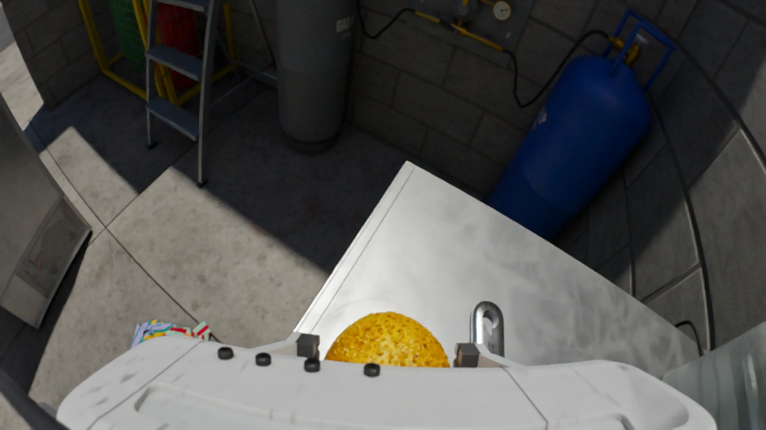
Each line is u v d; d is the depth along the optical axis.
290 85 1.170
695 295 0.349
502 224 0.238
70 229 0.949
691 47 0.512
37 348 0.768
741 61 0.305
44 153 1.278
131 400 0.066
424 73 1.225
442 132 1.374
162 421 0.065
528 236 0.235
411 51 1.188
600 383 0.081
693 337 0.317
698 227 0.395
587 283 0.216
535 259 0.223
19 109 1.467
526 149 0.935
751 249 0.243
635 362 0.179
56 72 1.402
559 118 0.768
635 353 0.183
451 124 1.320
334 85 1.196
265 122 1.569
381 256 0.210
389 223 0.225
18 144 0.638
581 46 0.822
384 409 0.080
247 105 1.635
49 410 0.059
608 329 0.194
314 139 1.373
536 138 0.878
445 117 1.313
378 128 1.556
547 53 0.906
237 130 1.515
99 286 0.969
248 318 1.014
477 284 0.206
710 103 0.418
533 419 0.070
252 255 1.149
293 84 1.160
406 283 0.201
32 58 1.187
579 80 0.679
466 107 1.227
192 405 0.075
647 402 0.061
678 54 0.582
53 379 0.732
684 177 0.481
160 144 1.406
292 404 0.080
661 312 0.425
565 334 0.190
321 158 1.469
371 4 1.129
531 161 0.907
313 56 1.057
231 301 1.038
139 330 0.906
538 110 1.059
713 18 0.403
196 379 0.085
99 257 1.032
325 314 0.183
